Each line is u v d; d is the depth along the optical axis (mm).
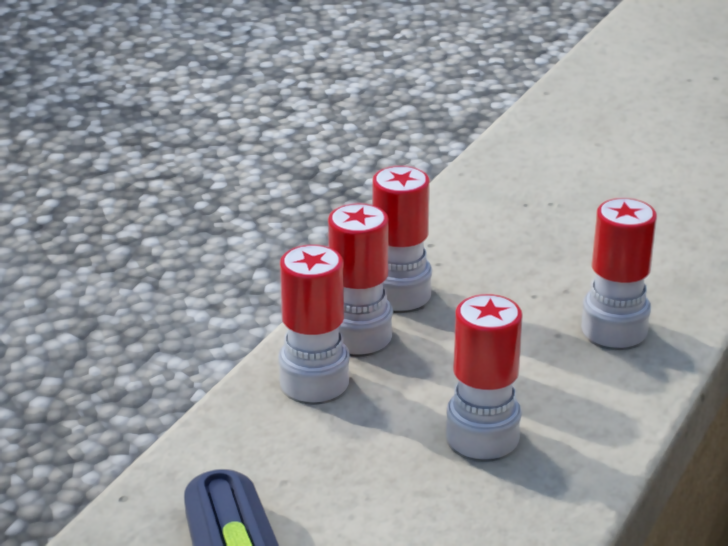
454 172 802
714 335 669
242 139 1839
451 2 2226
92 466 1299
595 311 657
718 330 673
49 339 1467
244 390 634
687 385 637
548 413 620
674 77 907
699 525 804
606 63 925
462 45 2088
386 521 563
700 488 777
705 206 770
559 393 632
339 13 2189
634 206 642
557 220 758
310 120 1884
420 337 668
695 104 875
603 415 619
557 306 690
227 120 1885
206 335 1472
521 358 654
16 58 2050
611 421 615
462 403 587
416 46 2085
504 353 569
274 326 1486
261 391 633
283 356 626
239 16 2180
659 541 712
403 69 2018
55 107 1917
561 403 626
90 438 1333
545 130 846
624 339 657
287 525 561
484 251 732
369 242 628
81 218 1671
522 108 870
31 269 1579
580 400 628
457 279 710
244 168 1774
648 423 614
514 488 579
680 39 957
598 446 601
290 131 1858
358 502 572
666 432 610
